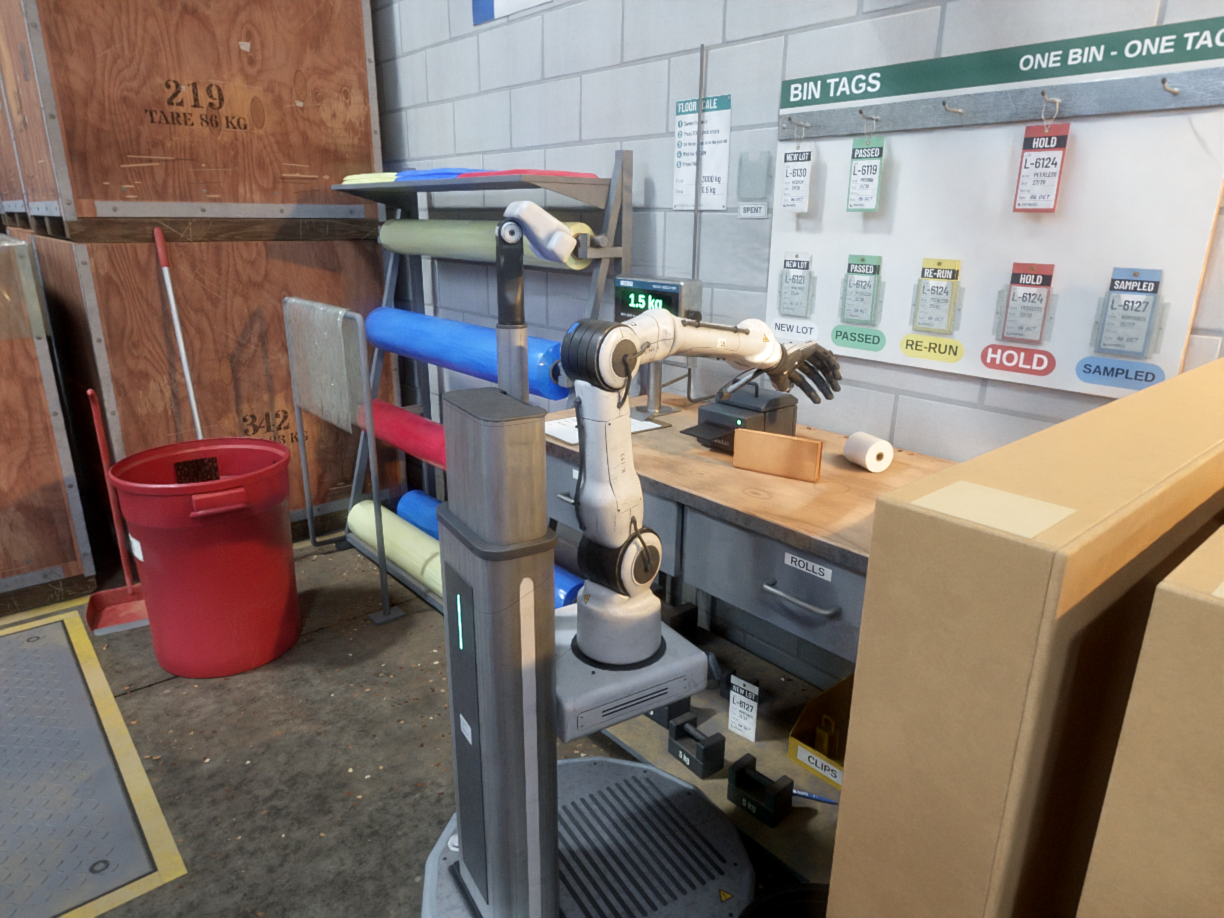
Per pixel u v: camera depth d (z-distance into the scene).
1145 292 1.442
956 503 0.462
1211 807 0.365
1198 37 1.321
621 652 1.310
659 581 2.586
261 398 3.361
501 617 1.111
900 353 1.842
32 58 2.632
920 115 1.690
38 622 2.863
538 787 1.228
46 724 2.297
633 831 1.571
